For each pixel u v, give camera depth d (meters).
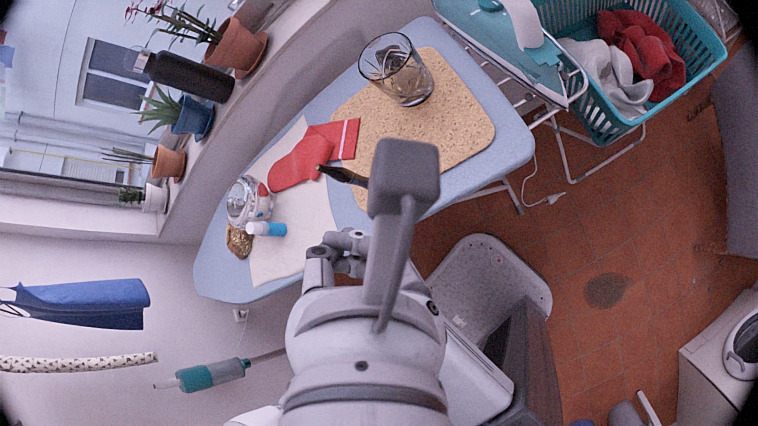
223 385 0.848
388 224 0.077
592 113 0.447
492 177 0.309
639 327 0.646
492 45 0.282
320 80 0.553
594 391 0.709
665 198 0.627
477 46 0.317
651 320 0.611
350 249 0.175
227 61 0.402
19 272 0.258
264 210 0.496
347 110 0.442
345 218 0.429
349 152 0.424
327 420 0.051
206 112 0.527
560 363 0.847
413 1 0.411
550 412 0.237
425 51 0.365
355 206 0.420
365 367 0.066
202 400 0.731
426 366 0.082
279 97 0.552
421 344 0.087
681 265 0.545
